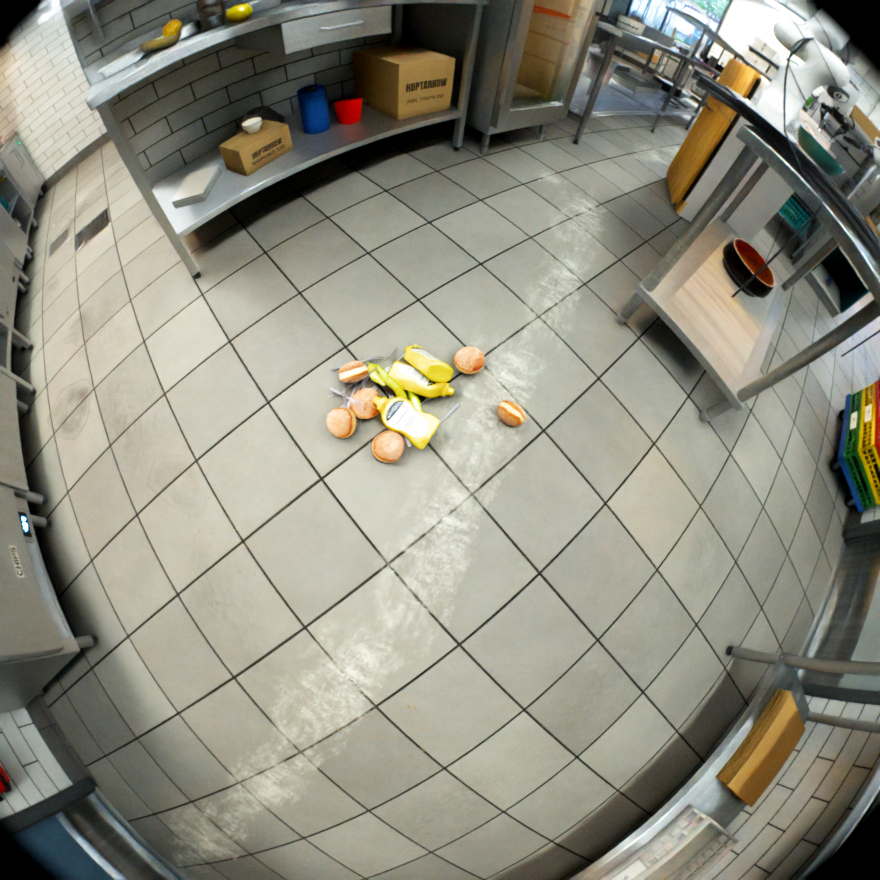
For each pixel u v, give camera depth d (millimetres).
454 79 1199
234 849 554
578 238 1365
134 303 1155
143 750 657
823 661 444
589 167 1594
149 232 1288
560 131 1727
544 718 825
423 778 750
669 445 1101
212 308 1154
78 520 885
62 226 1358
